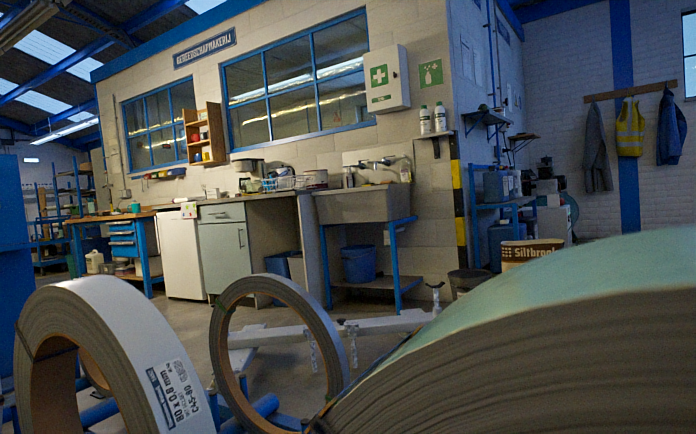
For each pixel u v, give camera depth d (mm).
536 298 195
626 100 4551
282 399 1700
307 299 994
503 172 2794
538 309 182
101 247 5023
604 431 172
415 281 2844
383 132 3016
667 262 189
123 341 583
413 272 3001
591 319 171
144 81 4628
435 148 2796
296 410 1601
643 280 169
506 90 4241
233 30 3759
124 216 3883
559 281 213
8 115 10084
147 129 4753
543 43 5080
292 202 3552
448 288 2860
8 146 10420
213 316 1199
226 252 3248
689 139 4404
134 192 4984
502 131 3838
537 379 185
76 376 1611
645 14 4501
